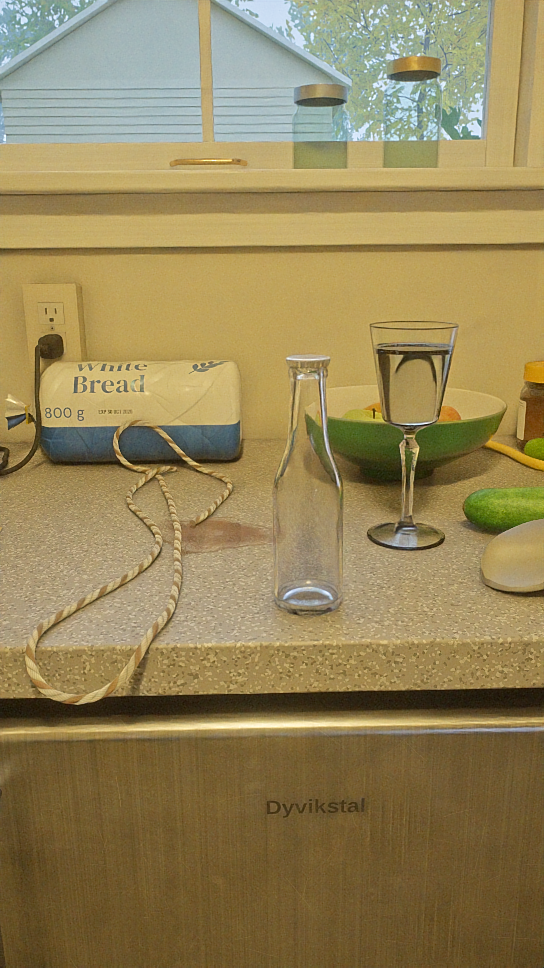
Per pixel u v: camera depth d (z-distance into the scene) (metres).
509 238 1.042
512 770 0.562
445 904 0.595
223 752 0.553
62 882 0.581
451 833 0.576
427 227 1.036
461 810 0.571
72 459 0.977
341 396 1.024
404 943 0.604
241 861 0.579
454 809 0.571
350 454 0.860
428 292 1.073
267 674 0.536
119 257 1.051
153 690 0.538
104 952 0.601
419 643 0.532
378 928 0.600
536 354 1.100
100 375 0.960
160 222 1.027
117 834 0.570
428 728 0.553
